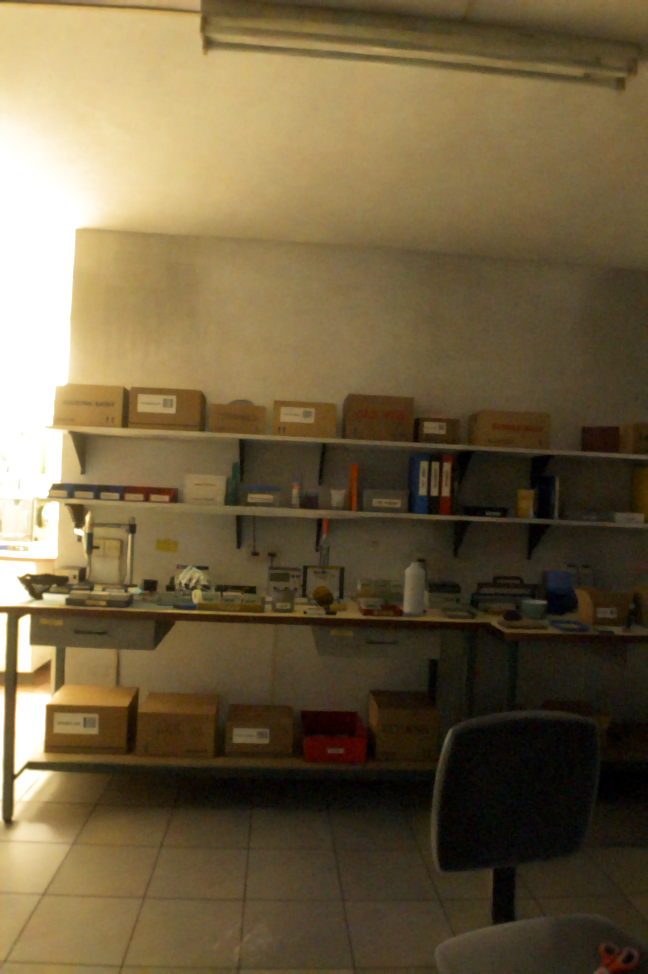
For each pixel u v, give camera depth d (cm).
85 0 171.8
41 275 408.4
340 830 270.4
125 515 333.6
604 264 349.6
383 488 342.6
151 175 273.4
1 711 391.7
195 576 309.5
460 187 272.7
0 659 441.8
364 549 341.2
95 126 236.1
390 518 342.7
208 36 179.4
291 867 240.7
